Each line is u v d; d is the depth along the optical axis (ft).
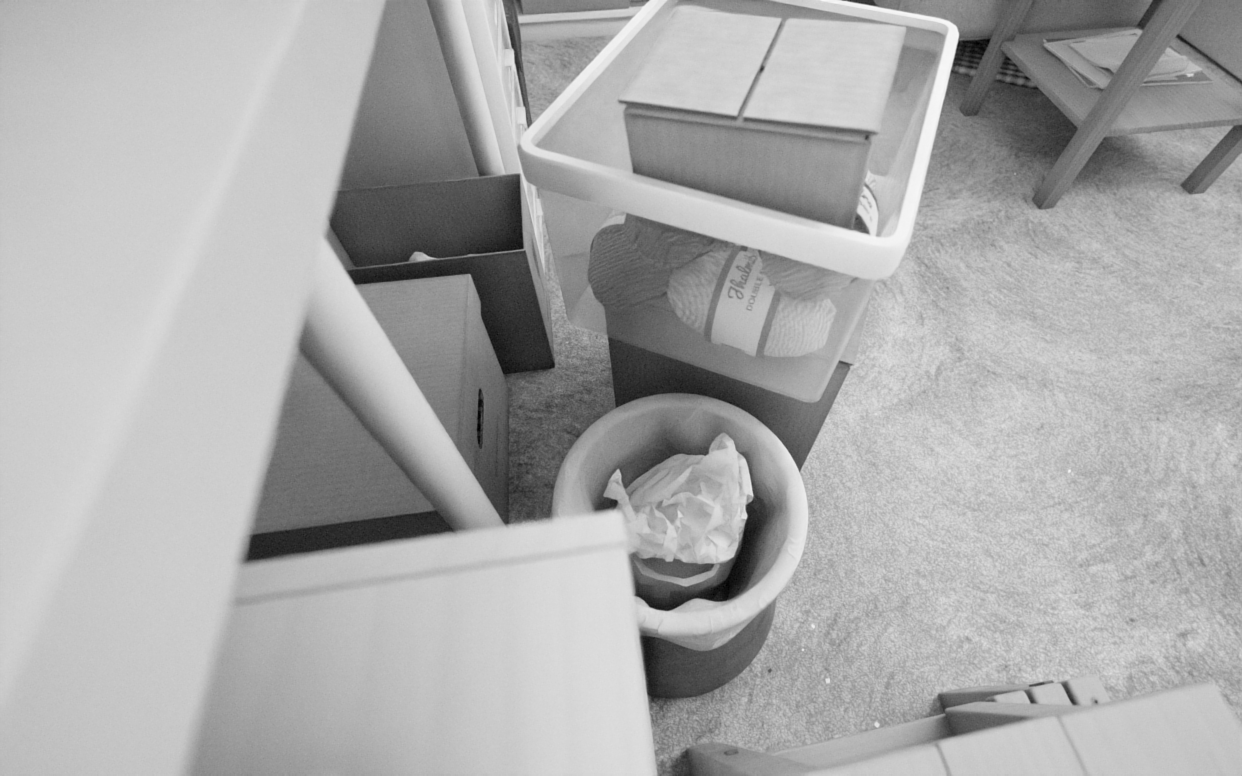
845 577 2.607
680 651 1.905
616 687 0.476
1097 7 4.409
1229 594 2.581
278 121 0.445
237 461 0.348
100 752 0.239
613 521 0.557
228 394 0.347
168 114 0.410
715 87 1.102
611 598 0.516
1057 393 3.188
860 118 1.005
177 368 0.309
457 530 1.640
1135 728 0.861
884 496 2.832
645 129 1.144
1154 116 3.696
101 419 0.268
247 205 0.391
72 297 0.311
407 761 0.446
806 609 2.527
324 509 1.856
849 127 0.998
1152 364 3.308
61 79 0.435
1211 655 2.437
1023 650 2.441
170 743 0.275
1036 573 2.626
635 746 0.453
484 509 1.631
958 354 3.336
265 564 0.530
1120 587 2.594
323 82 0.535
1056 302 3.574
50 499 0.245
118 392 0.277
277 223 0.426
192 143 0.390
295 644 0.492
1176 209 4.092
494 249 3.173
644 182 1.214
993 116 4.742
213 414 0.332
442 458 1.327
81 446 0.260
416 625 0.502
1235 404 3.158
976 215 4.034
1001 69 5.049
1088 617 2.519
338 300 0.887
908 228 1.140
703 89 1.102
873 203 1.457
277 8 0.504
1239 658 2.432
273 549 1.921
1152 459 2.961
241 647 0.491
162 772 0.268
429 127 2.742
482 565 0.533
